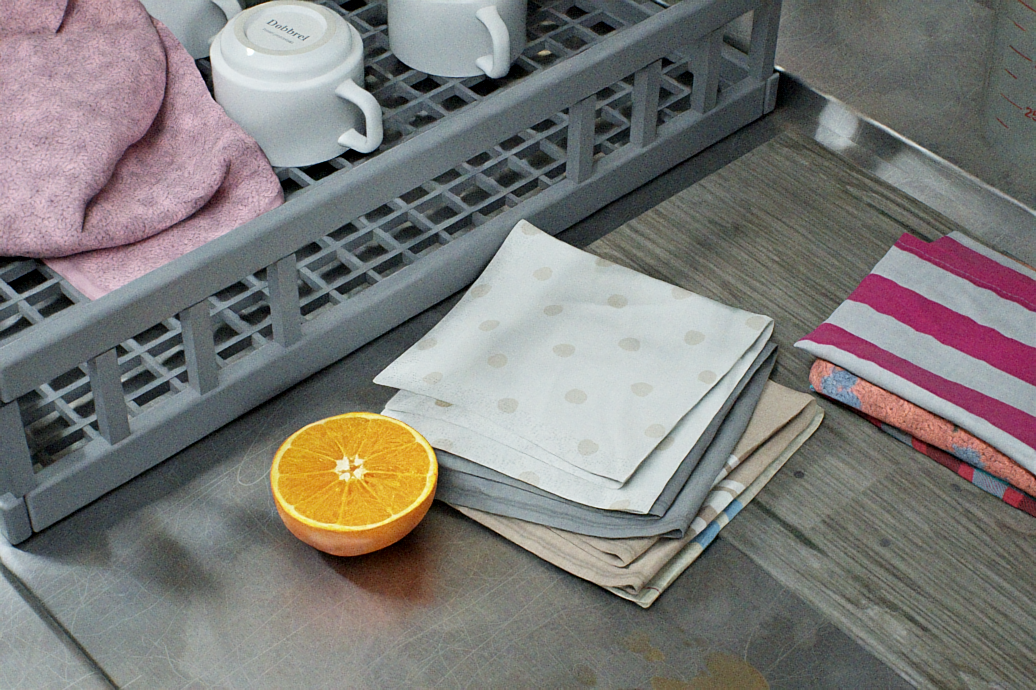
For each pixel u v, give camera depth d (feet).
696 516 2.563
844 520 2.617
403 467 2.547
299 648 2.439
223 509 2.625
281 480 2.531
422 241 3.038
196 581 2.523
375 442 2.585
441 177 3.227
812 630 2.476
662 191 3.206
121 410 2.574
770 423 2.694
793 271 3.034
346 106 3.158
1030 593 2.520
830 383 2.740
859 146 3.316
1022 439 2.592
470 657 2.432
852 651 2.450
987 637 2.461
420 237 3.042
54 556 2.553
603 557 2.534
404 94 3.381
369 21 3.606
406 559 2.559
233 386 2.713
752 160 3.265
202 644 2.442
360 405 2.790
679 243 3.085
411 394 2.773
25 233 2.925
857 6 3.553
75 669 2.326
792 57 3.414
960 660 2.431
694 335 2.825
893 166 3.272
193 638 2.449
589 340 2.812
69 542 2.573
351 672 2.411
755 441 2.658
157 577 2.528
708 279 3.015
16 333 2.901
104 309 2.452
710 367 2.754
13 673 2.320
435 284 2.934
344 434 2.598
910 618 2.484
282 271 2.662
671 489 2.572
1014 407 2.663
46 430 2.739
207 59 3.455
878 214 3.153
